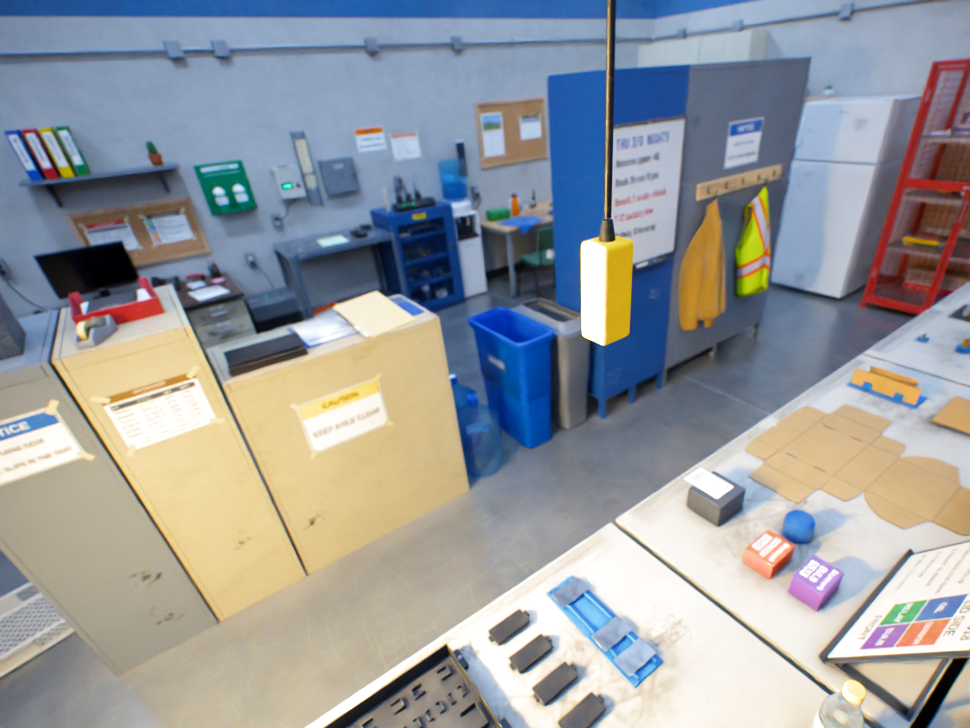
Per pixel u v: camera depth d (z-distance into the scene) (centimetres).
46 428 160.6
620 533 141.3
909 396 183.6
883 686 102.3
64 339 169.3
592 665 109.9
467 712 103.0
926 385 194.6
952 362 207.9
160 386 175.2
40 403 157.5
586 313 55.5
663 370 360.3
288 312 439.2
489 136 535.4
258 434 202.7
